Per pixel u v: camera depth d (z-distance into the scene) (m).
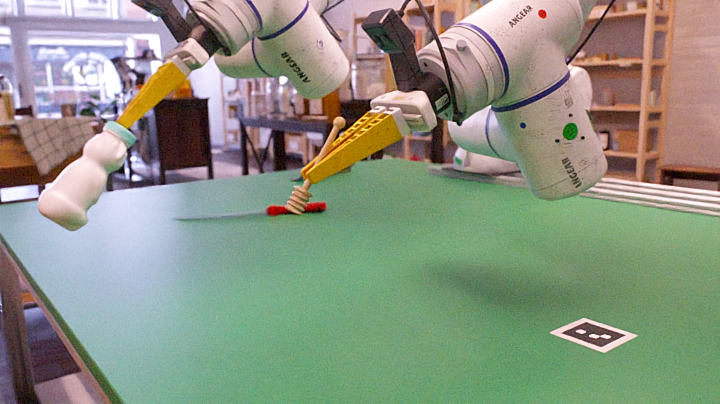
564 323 0.691
